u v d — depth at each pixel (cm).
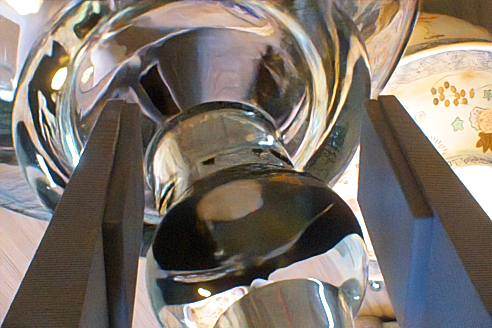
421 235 9.2
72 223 8.8
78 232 8.6
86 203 9.2
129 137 10.8
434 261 9.1
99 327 8.6
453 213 9.0
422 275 9.4
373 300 52.0
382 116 11.4
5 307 44.8
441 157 10.2
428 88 33.1
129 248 9.8
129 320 9.6
